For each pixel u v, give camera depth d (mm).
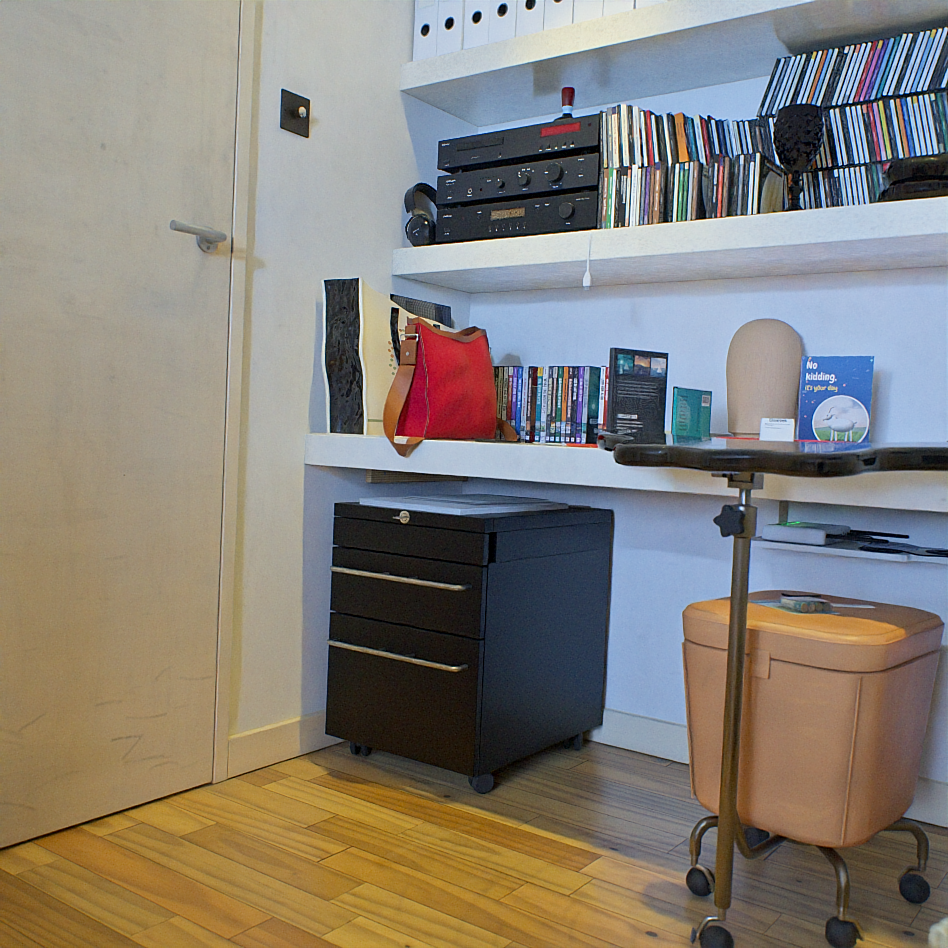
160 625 1984
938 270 2067
